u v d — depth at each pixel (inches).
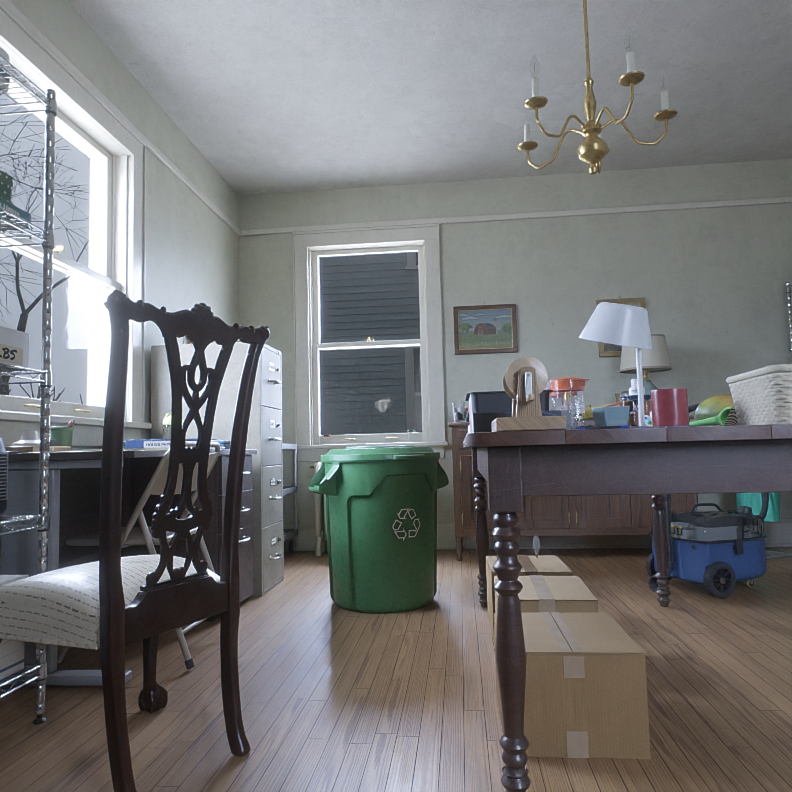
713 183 177.38
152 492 84.87
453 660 84.11
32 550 79.50
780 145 167.77
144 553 108.05
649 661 81.81
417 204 185.57
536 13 114.23
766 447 48.64
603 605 110.91
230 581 61.29
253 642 94.37
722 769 54.39
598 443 47.12
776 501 150.73
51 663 78.45
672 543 120.54
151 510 108.49
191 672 82.02
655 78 135.52
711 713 65.67
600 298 178.16
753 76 135.69
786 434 45.81
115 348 49.81
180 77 130.86
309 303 187.12
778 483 48.35
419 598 111.49
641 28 119.09
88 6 109.60
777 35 122.16
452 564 153.80
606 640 61.02
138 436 125.81
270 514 131.73
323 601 119.12
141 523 84.58
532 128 155.50
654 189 178.92
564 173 181.66
